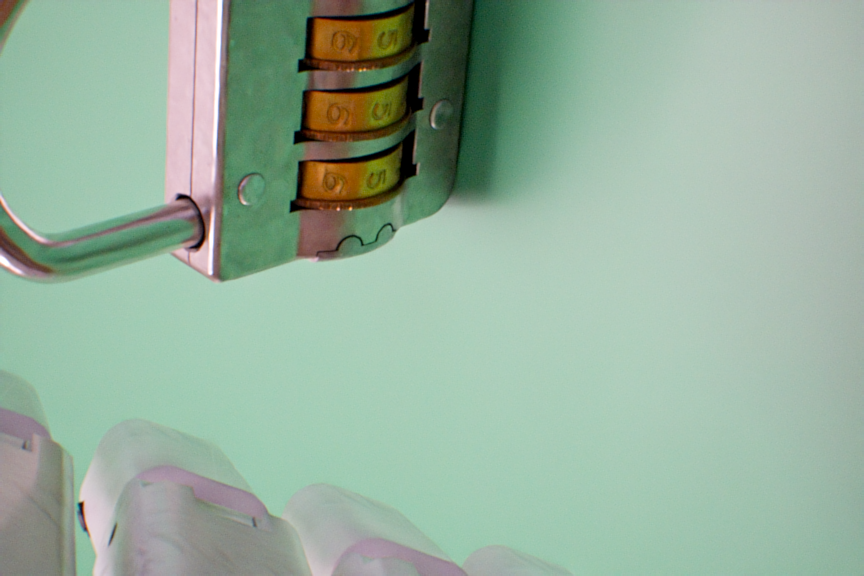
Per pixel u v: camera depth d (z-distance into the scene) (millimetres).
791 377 238
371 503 200
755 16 228
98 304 353
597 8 246
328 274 301
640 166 247
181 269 330
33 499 144
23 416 169
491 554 204
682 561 260
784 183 231
